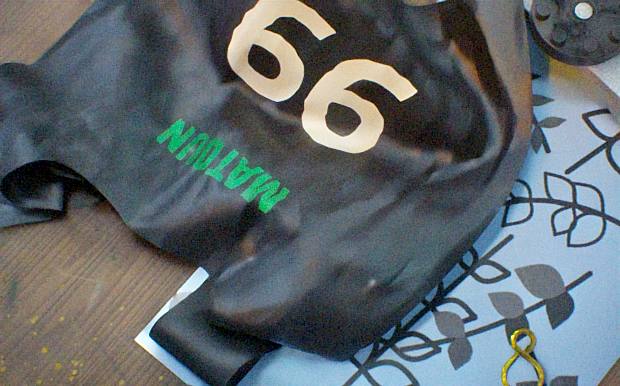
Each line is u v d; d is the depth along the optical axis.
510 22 0.823
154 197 0.806
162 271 0.807
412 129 0.814
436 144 0.819
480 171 0.816
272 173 0.794
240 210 0.783
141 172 0.810
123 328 0.796
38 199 0.810
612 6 0.812
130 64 0.829
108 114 0.814
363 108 0.813
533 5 0.812
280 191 0.785
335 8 0.774
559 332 0.793
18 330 0.796
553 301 0.799
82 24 0.848
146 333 0.793
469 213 0.793
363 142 0.826
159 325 0.779
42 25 0.855
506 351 0.790
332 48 0.793
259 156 0.800
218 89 0.838
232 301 0.771
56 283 0.805
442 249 0.783
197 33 0.846
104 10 0.846
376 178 0.807
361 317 0.770
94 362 0.790
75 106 0.815
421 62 0.795
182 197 0.795
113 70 0.827
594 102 0.837
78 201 0.818
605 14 0.810
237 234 0.790
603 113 0.835
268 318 0.768
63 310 0.800
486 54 0.832
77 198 0.819
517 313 0.797
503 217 0.815
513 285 0.802
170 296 0.802
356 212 0.789
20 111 0.806
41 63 0.842
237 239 0.791
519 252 0.808
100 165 0.801
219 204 0.786
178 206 0.792
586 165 0.825
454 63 0.840
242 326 0.769
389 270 0.776
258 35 0.805
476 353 0.790
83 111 0.813
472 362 0.788
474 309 0.798
